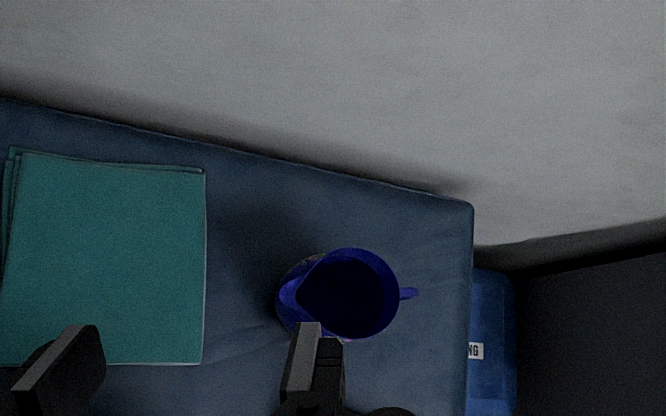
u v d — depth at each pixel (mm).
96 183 636
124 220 638
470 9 470
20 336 570
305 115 677
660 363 915
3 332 565
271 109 670
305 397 144
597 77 545
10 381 167
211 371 632
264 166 720
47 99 696
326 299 697
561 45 503
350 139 728
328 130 709
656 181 762
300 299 686
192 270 647
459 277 775
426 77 574
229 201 691
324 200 734
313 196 730
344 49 542
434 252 770
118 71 618
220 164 699
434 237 776
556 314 1142
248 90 633
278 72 591
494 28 490
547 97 588
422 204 785
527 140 685
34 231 601
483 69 551
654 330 939
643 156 695
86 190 631
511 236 1059
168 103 679
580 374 1053
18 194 604
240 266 675
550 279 1180
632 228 954
